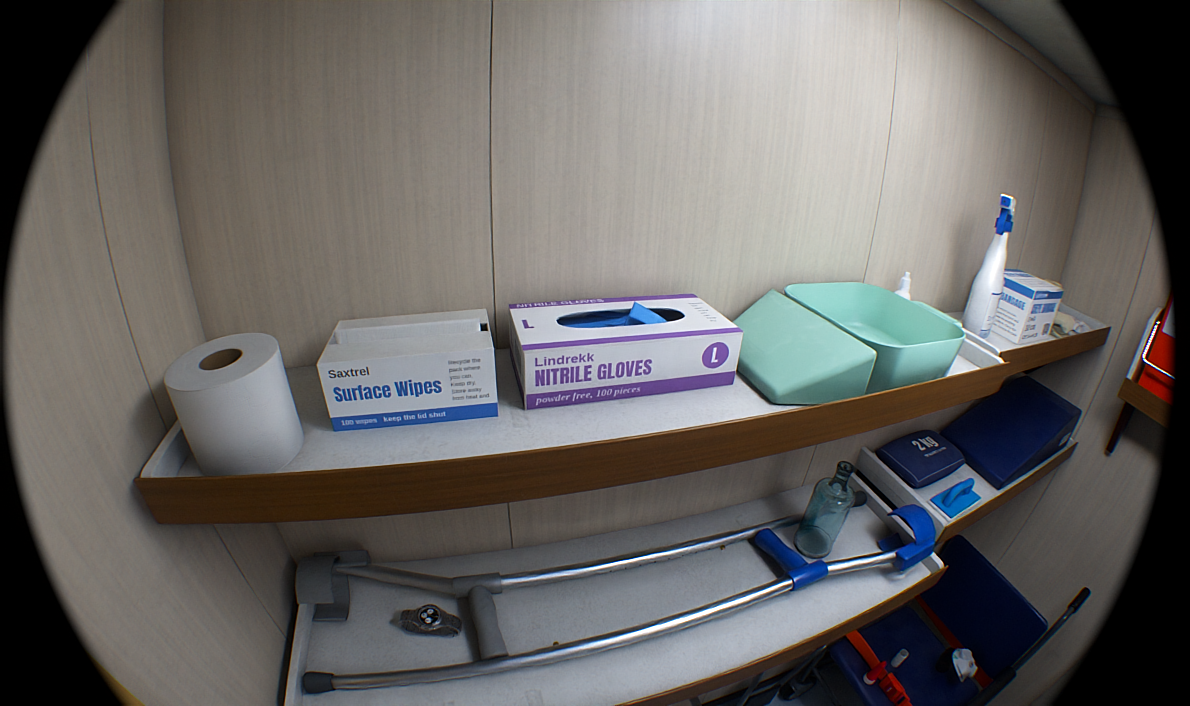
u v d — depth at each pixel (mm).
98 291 275
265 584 532
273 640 505
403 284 526
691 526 818
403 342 432
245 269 461
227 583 433
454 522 702
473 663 531
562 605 660
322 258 485
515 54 448
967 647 1019
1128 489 730
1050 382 1012
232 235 440
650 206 566
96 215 266
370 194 472
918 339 610
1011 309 695
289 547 642
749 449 436
